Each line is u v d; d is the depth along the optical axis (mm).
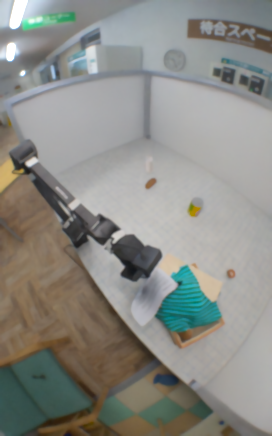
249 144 757
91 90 860
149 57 1324
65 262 1468
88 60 1207
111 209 928
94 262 727
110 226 434
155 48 1168
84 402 443
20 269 1384
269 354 248
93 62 1182
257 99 517
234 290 610
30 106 676
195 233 818
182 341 454
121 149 1361
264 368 208
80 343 995
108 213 910
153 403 624
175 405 588
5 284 1254
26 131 771
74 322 1111
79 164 1234
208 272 681
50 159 1038
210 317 465
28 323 1043
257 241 764
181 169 1167
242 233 804
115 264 722
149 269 352
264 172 765
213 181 1085
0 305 1096
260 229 814
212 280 552
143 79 1016
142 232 829
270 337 321
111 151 1343
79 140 1100
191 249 761
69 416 398
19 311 1102
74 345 977
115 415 529
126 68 1414
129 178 1099
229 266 689
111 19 1045
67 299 1239
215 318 470
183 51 1001
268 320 422
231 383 257
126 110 1167
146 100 1170
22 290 1244
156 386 744
